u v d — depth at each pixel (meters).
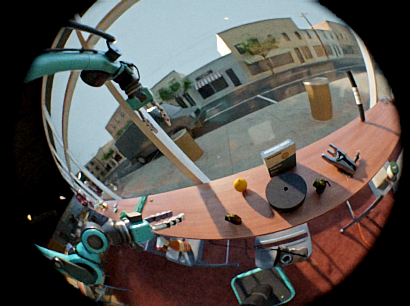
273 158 0.363
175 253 0.566
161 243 0.447
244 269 0.622
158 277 0.752
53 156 1.322
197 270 0.796
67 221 3.434
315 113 1.512
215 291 0.440
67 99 0.362
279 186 0.323
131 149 5.742
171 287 0.564
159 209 0.644
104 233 0.118
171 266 0.934
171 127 4.642
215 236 0.339
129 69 0.207
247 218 0.341
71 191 5.606
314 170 0.305
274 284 0.240
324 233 0.439
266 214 0.313
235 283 0.408
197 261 0.465
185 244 0.566
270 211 0.313
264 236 0.433
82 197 1.761
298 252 0.206
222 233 0.338
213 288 0.489
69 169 1.296
